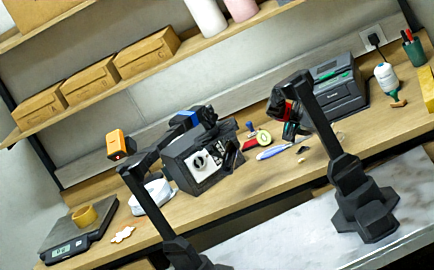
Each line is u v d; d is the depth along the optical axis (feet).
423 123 8.242
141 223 9.782
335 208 8.061
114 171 11.350
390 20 9.829
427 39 9.944
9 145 10.584
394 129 8.481
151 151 7.639
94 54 10.751
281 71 10.307
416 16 9.920
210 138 8.621
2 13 10.696
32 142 11.310
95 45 10.697
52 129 11.305
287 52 10.361
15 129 11.055
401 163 8.178
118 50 10.680
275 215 11.350
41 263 10.299
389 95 9.367
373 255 6.983
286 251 7.794
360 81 9.648
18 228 12.088
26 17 9.705
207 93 10.749
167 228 7.691
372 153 8.438
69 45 10.749
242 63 10.509
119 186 11.438
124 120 11.085
